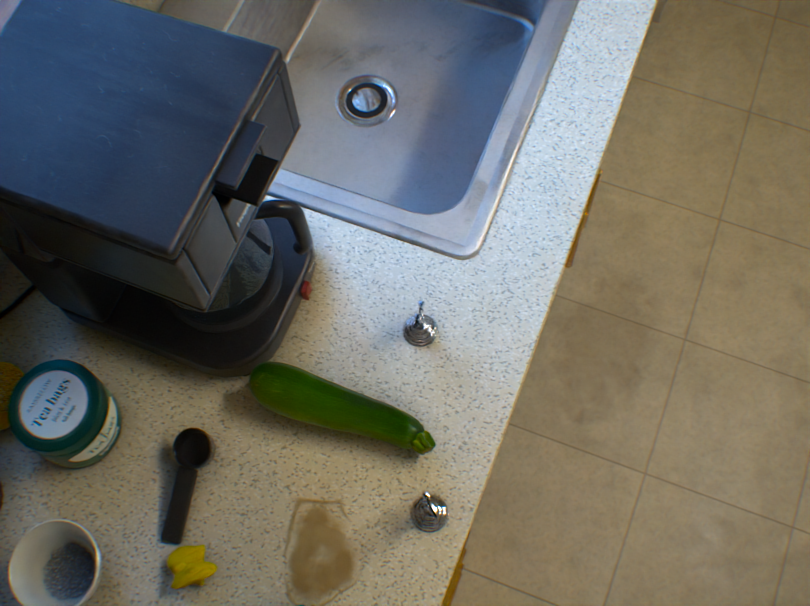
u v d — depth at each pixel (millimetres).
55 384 922
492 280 1022
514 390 971
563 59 1133
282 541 924
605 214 2062
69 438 899
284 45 1351
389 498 935
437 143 1294
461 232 1045
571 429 1876
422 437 924
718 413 1870
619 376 1914
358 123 1313
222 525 933
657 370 1914
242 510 938
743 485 1810
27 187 708
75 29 766
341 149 1299
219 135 716
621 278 1999
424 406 970
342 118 1319
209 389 991
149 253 700
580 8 1162
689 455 1840
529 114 1099
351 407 932
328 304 1022
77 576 911
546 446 1865
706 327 1944
